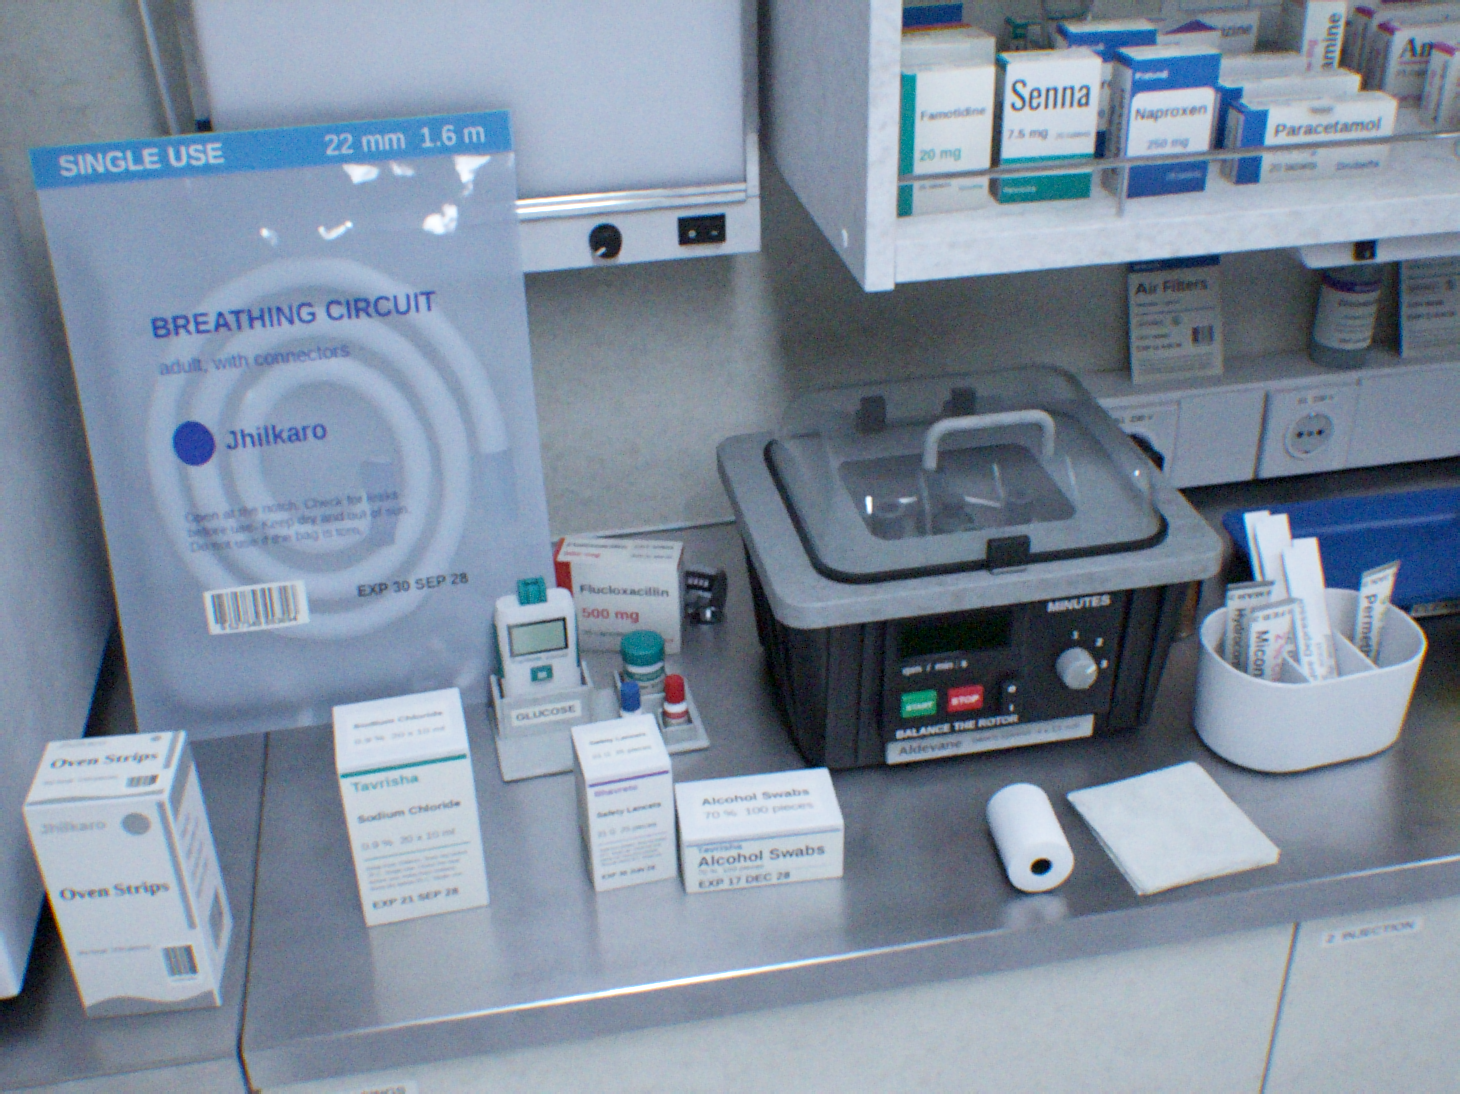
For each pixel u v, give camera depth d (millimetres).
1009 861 1022
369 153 1095
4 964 936
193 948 943
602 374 1369
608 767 1008
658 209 1177
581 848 1085
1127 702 1149
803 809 1042
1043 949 1023
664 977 982
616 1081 1032
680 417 1402
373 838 992
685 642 1293
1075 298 1416
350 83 1098
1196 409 1417
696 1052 1032
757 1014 1025
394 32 1087
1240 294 1445
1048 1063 1101
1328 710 1105
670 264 1332
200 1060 939
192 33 1059
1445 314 1455
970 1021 1065
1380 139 982
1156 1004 1092
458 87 1113
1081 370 1453
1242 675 1099
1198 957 1076
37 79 1171
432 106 1116
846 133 958
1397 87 1154
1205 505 1461
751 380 1397
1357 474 1504
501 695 1197
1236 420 1431
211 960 954
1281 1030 1130
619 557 1249
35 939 1022
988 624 1072
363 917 1033
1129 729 1181
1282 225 989
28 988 985
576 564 1246
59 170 1063
